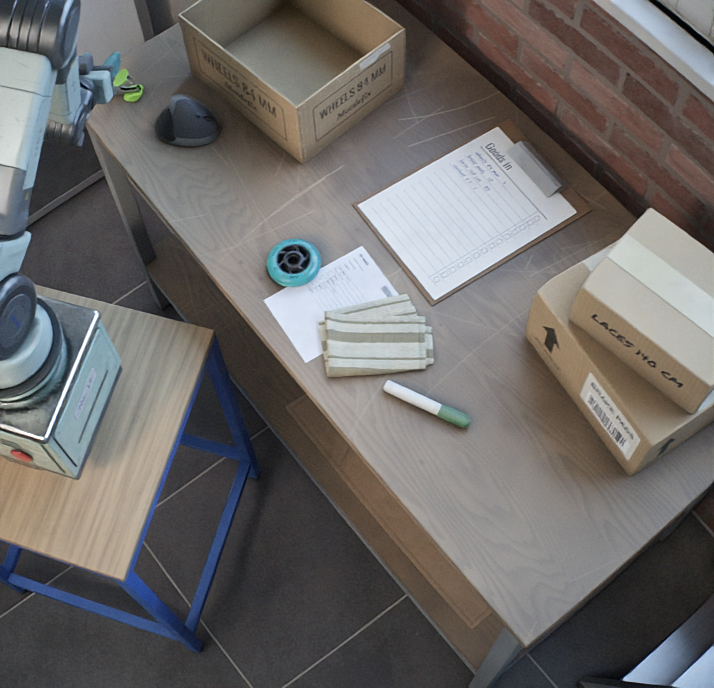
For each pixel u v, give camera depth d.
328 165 1.710
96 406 1.511
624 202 1.769
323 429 2.123
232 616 2.171
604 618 2.142
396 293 1.598
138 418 1.624
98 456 1.597
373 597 2.183
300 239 1.623
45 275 2.564
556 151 1.713
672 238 1.352
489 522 1.432
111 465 1.590
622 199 1.769
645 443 1.344
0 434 1.397
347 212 1.667
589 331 1.389
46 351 1.360
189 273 2.297
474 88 1.777
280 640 2.145
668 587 2.166
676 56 1.361
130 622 2.037
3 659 2.128
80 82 1.553
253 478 2.295
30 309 1.305
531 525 1.428
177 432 1.620
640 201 1.729
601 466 1.463
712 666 1.709
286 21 1.856
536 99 1.807
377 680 2.101
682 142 1.527
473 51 1.892
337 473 2.080
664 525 1.419
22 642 2.146
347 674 2.108
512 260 1.619
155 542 2.249
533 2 1.631
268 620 2.165
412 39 1.833
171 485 2.308
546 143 1.720
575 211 1.653
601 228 1.642
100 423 1.562
